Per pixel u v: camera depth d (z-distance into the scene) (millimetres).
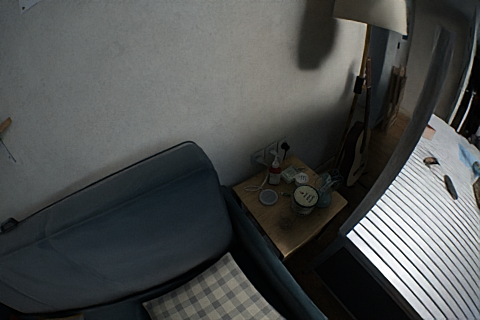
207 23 457
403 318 375
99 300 546
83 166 485
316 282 884
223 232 690
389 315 436
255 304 481
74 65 328
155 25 391
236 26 503
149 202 435
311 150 1241
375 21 381
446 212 394
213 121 675
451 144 667
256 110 754
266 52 614
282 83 742
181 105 572
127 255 487
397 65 1500
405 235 415
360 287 630
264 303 492
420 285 259
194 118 625
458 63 903
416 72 1658
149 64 446
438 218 396
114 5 302
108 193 430
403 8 311
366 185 1369
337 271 739
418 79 1673
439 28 101
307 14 589
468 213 316
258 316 438
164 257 593
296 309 470
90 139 459
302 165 989
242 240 806
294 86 789
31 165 358
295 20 584
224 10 454
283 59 670
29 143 329
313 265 799
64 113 372
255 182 939
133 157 579
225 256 661
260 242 611
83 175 499
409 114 2040
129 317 492
